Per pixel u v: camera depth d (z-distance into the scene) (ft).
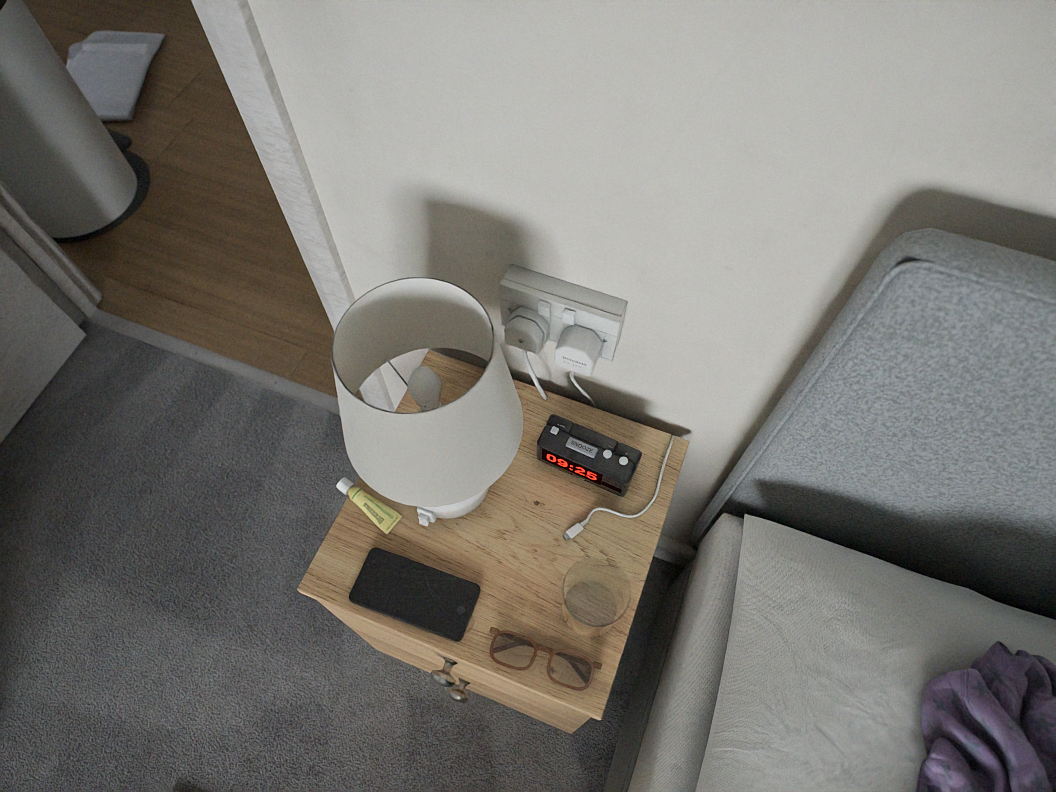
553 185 2.242
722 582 2.791
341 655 4.430
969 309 1.663
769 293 2.284
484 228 2.557
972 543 2.489
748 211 2.033
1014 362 1.737
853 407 2.140
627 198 2.169
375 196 2.642
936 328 1.750
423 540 2.945
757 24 1.578
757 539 2.553
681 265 2.329
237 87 2.350
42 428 5.157
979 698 1.922
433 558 2.909
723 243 2.175
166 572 4.667
